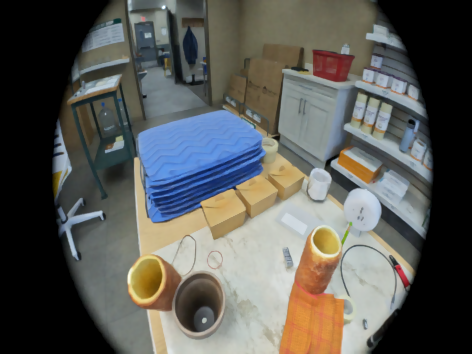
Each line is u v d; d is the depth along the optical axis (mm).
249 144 710
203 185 641
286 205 678
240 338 367
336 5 1808
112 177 2020
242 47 3724
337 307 389
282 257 519
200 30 5565
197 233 578
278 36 2751
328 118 1853
